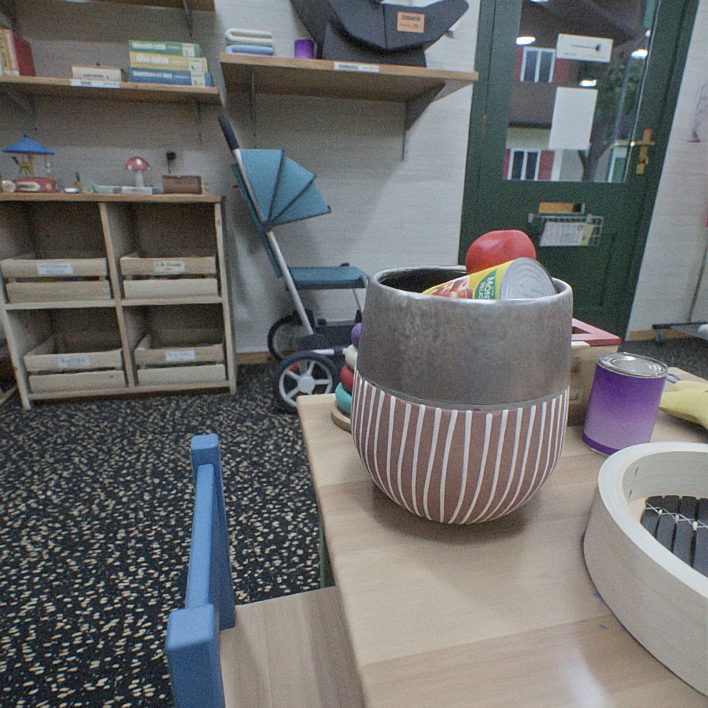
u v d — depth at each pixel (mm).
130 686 771
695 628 280
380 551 396
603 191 2348
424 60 1609
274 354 2163
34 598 934
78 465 1389
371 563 383
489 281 358
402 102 2000
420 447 365
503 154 2177
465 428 350
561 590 359
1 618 889
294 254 2117
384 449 387
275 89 1773
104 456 1438
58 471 1357
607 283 2537
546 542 409
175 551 1063
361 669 299
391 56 1583
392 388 370
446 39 1954
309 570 1016
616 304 2596
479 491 366
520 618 335
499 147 2158
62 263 1603
